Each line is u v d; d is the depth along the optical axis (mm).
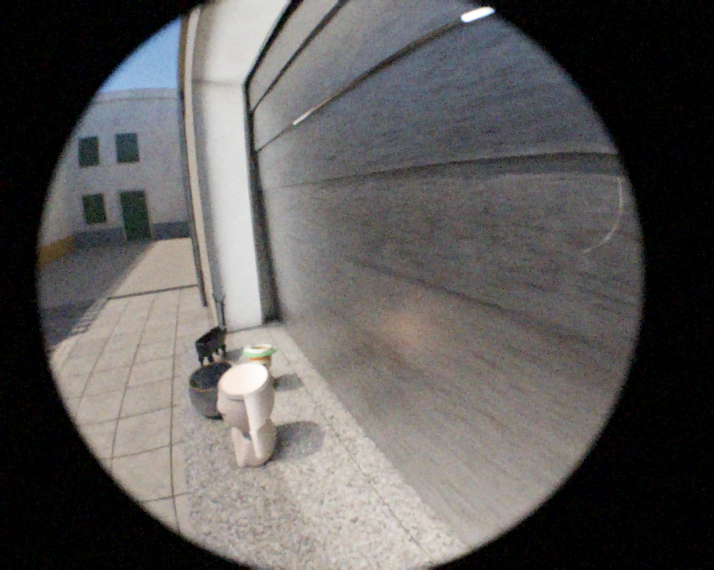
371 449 605
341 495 495
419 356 411
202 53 697
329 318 715
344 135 469
